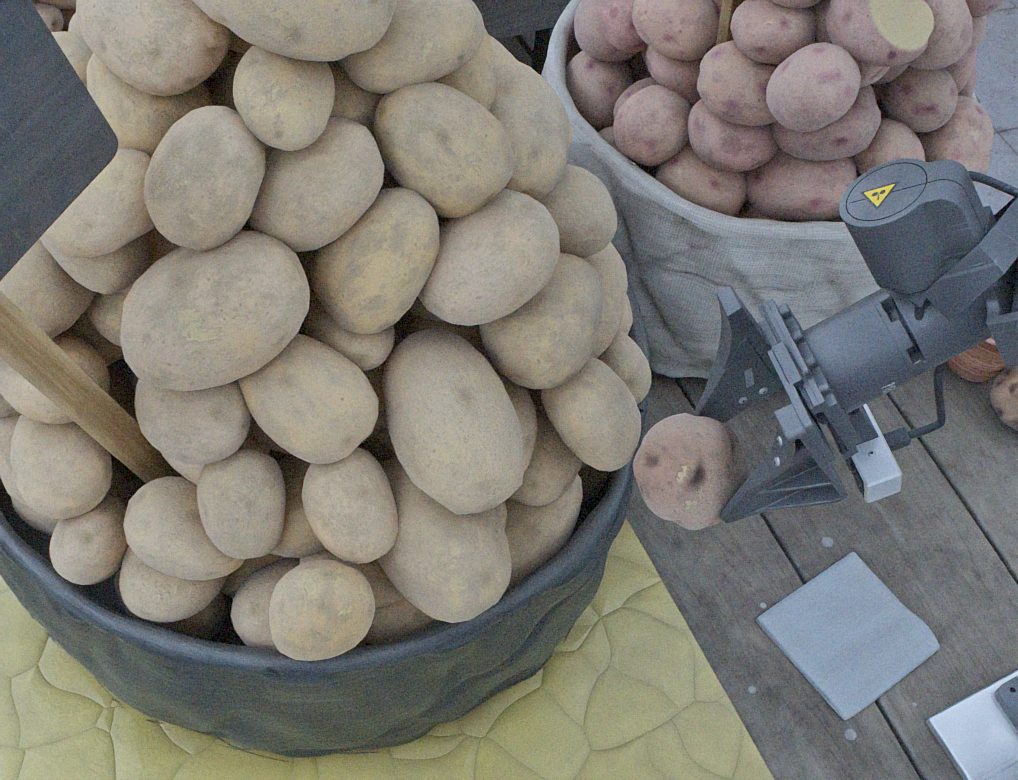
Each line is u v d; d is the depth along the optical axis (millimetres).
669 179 1085
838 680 1132
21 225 664
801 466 757
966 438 1274
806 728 1119
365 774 1087
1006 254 648
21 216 660
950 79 1020
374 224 733
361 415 776
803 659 1145
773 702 1130
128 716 1106
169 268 726
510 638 957
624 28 1059
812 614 1163
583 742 1107
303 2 629
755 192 1081
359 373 780
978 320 688
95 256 732
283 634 836
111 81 721
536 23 1528
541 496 904
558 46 1172
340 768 1089
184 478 865
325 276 753
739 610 1173
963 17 915
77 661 1130
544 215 776
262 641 905
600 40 1110
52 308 786
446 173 728
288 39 650
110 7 674
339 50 655
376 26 652
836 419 726
